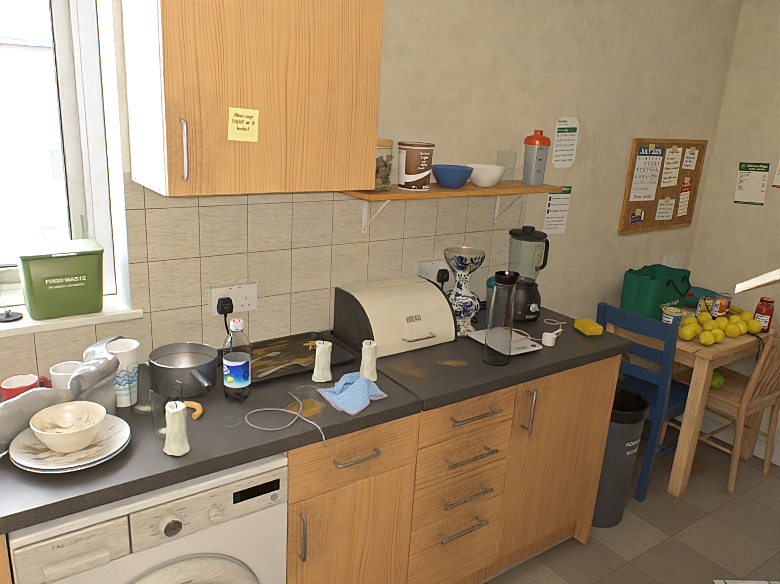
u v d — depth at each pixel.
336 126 1.687
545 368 2.052
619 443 2.589
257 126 1.560
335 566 1.771
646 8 2.773
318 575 1.742
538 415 2.169
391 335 2.041
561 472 2.353
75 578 1.322
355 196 2.000
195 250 1.888
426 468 1.908
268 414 1.629
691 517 2.835
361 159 1.760
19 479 1.303
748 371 3.384
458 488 2.024
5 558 1.235
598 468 2.505
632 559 2.543
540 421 2.186
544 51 2.490
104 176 1.840
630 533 2.701
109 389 1.538
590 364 2.269
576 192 2.837
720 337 2.834
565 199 2.805
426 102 2.229
